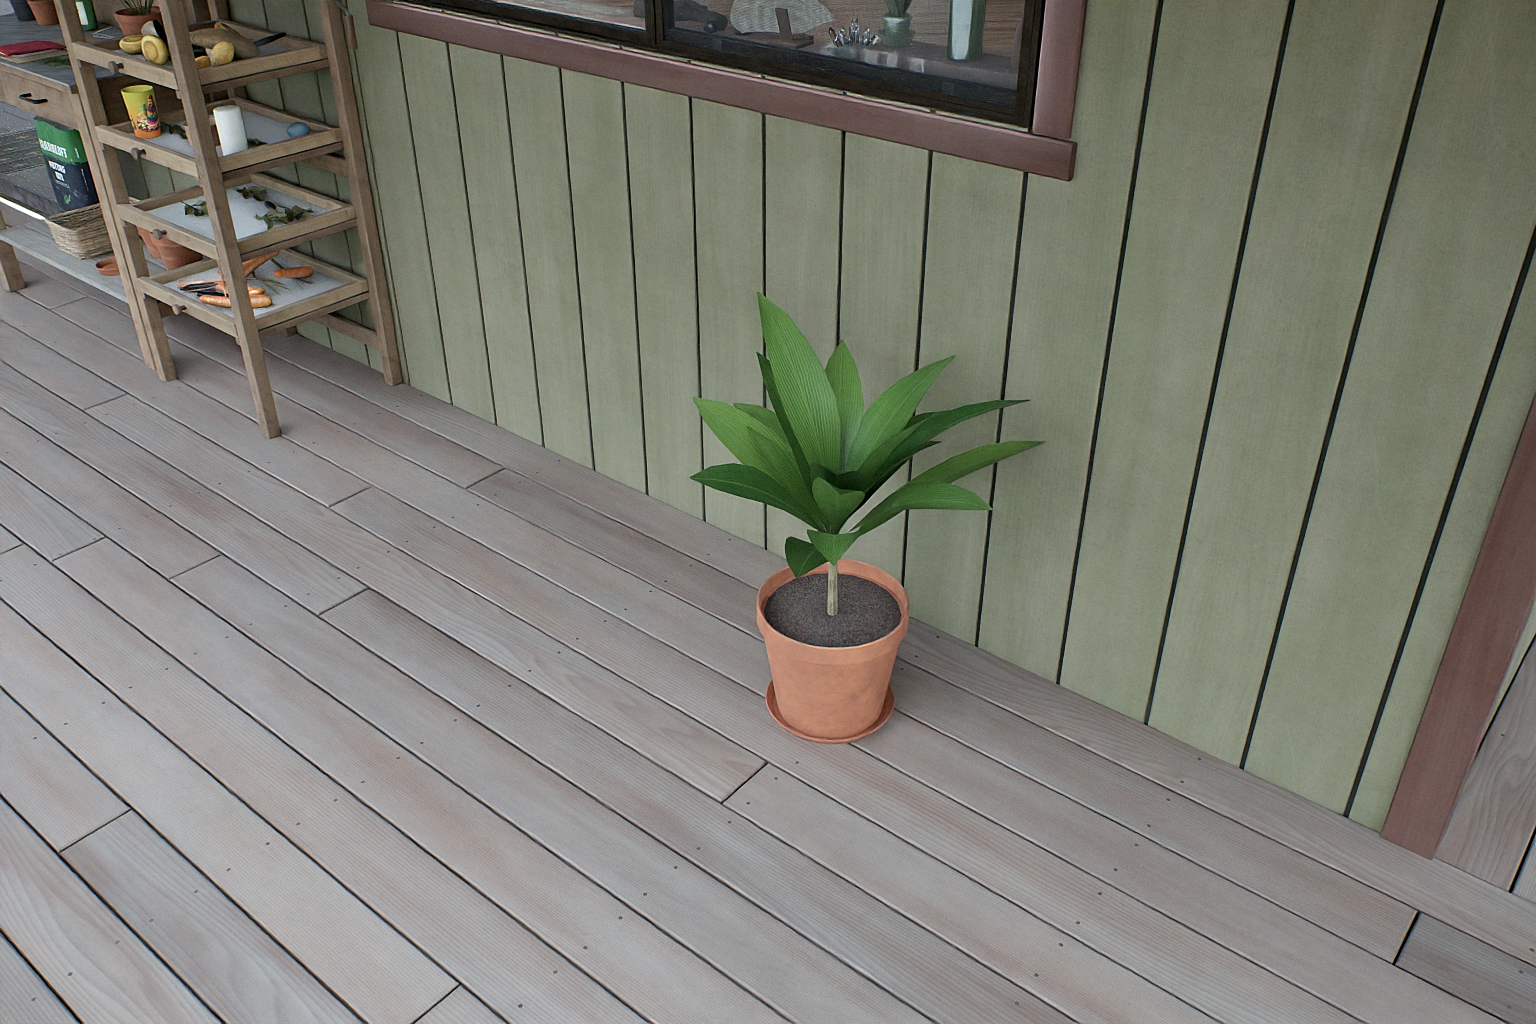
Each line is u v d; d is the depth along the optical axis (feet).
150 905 7.269
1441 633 6.967
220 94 12.611
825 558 7.022
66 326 13.992
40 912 7.228
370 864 7.521
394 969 6.900
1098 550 8.209
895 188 8.060
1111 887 7.365
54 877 7.443
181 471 11.394
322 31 11.281
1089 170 7.169
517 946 7.025
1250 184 6.630
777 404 7.732
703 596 9.759
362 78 11.188
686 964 6.923
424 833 7.725
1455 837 7.681
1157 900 7.285
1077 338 7.664
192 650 9.217
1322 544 7.199
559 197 10.161
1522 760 8.236
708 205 9.157
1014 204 7.563
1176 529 7.771
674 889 7.359
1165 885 7.376
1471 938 7.057
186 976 6.865
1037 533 8.470
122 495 11.015
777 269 8.985
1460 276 6.165
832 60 7.943
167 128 11.793
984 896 7.311
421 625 9.460
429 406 12.389
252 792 8.019
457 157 10.788
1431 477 6.652
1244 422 7.197
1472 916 7.184
